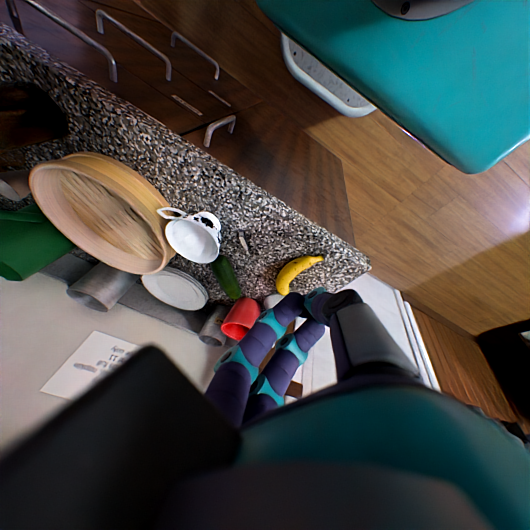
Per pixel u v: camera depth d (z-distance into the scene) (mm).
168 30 734
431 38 152
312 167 655
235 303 565
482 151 194
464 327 1818
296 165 587
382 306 1405
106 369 492
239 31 789
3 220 402
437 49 155
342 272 422
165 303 641
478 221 1128
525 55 149
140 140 306
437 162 968
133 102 348
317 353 893
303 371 790
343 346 53
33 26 328
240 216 371
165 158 319
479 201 1054
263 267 461
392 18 149
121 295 533
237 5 743
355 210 1224
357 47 162
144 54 494
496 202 1042
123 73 388
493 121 178
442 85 168
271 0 156
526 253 1207
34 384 425
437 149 207
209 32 807
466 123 182
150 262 491
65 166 293
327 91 690
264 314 105
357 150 998
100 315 548
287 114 949
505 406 1436
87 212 421
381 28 153
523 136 181
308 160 678
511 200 1022
